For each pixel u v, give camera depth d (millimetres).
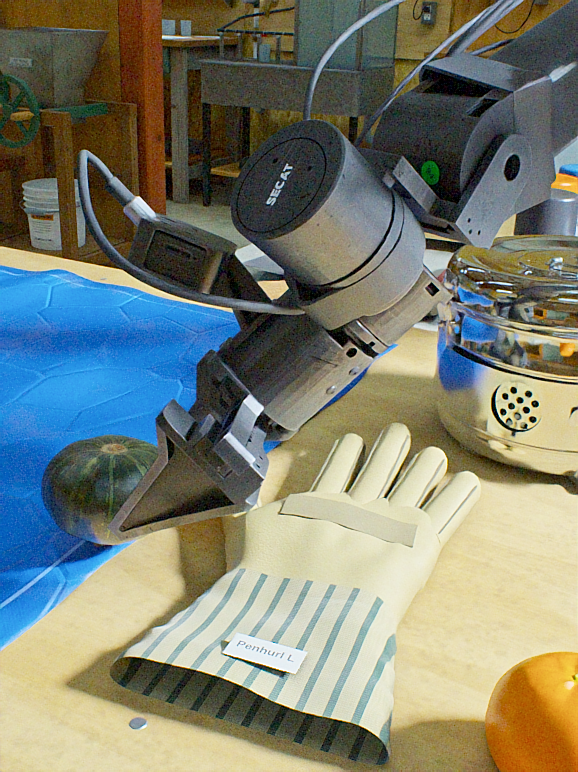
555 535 539
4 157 3764
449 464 617
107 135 3667
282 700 381
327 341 443
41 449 616
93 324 850
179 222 476
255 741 383
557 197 964
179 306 902
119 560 502
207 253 442
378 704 380
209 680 416
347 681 388
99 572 491
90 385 717
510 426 589
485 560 512
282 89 4836
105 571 492
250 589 452
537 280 557
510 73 454
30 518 534
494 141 437
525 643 447
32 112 3188
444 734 390
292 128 412
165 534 527
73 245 3370
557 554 520
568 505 572
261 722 393
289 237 388
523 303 556
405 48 5068
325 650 406
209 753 376
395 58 5133
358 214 394
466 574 499
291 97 4827
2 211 4074
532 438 581
